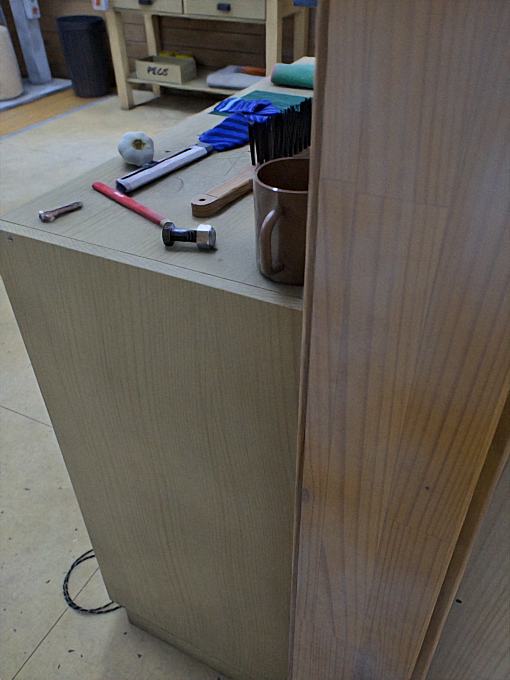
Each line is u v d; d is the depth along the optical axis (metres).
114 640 1.156
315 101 0.263
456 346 0.285
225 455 0.685
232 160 0.798
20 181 3.061
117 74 3.954
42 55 4.456
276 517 0.710
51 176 3.114
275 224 0.499
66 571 1.274
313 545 0.447
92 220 0.652
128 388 0.700
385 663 0.497
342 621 0.491
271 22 3.289
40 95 4.319
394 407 0.327
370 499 0.383
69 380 0.753
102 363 0.695
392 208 0.260
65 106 4.167
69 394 0.773
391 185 0.254
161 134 0.890
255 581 0.830
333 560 0.445
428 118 0.231
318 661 0.555
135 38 4.288
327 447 0.373
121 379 0.696
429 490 0.352
